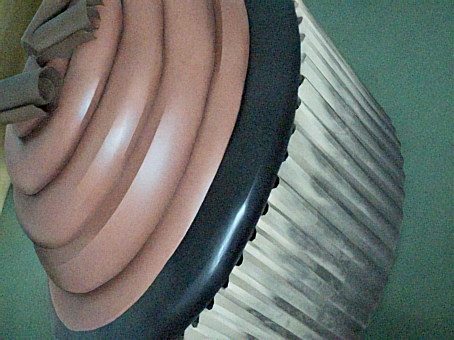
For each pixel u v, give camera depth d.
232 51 0.189
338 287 0.197
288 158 0.185
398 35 0.228
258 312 0.191
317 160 0.190
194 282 0.181
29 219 0.196
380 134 0.206
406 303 0.197
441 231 0.197
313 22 0.202
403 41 0.226
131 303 0.188
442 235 0.196
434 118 0.210
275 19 0.194
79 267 0.191
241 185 0.180
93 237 0.186
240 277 0.187
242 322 0.189
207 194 0.182
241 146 0.182
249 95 0.187
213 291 0.182
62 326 0.205
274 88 0.186
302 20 0.198
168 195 0.185
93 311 0.194
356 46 0.238
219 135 0.184
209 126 0.184
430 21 0.221
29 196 0.198
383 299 0.202
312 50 0.195
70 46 0.188
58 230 0.190
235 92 0.186
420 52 0.220
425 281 0.195
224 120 0.184
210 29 0.190
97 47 0.186
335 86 0.199
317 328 0.197
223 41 0.190
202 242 0.181
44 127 0.188
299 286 0.193
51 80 0.188
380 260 0.201
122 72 0.185
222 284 0.182
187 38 0.187
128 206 0.184
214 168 0.183
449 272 0.192
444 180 0.201
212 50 0.189
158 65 0.186
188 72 0.184
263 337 0.192
